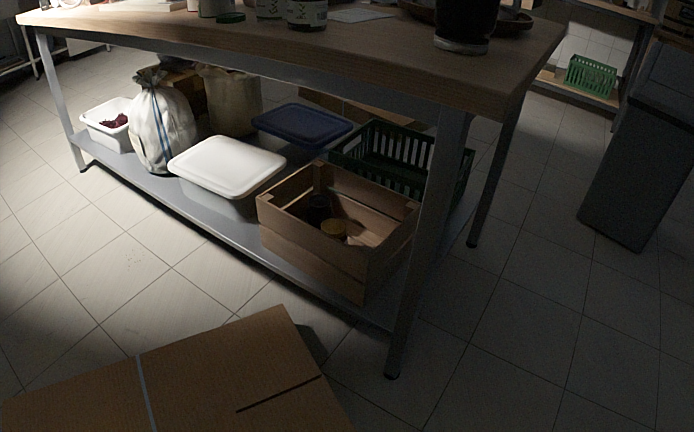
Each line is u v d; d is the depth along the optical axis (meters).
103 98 2.550
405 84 0.491
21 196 1.611
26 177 1.741
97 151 1.511
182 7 0.819
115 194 1.643
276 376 0.931
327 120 1.458
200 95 1.683
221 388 0.893
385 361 1.089
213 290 1.259
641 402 0.952
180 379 0.900
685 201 1.829
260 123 1.426
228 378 0.916
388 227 1.118
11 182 1.704
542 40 0.700
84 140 1.591
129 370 0.901
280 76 0.676
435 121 0.556
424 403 0.990
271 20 0.671
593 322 1.197
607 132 2.443
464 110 0.465
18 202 1.573
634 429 0.888
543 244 1.499
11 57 3.082
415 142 2.094
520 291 1.305
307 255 0.985
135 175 1.371
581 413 0.945
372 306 0.965
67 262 1.303
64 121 1.571
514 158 2.027
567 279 1.352
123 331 1.103
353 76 0.529
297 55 0.561
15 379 0.911
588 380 1.027
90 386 0.848
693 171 2.134
